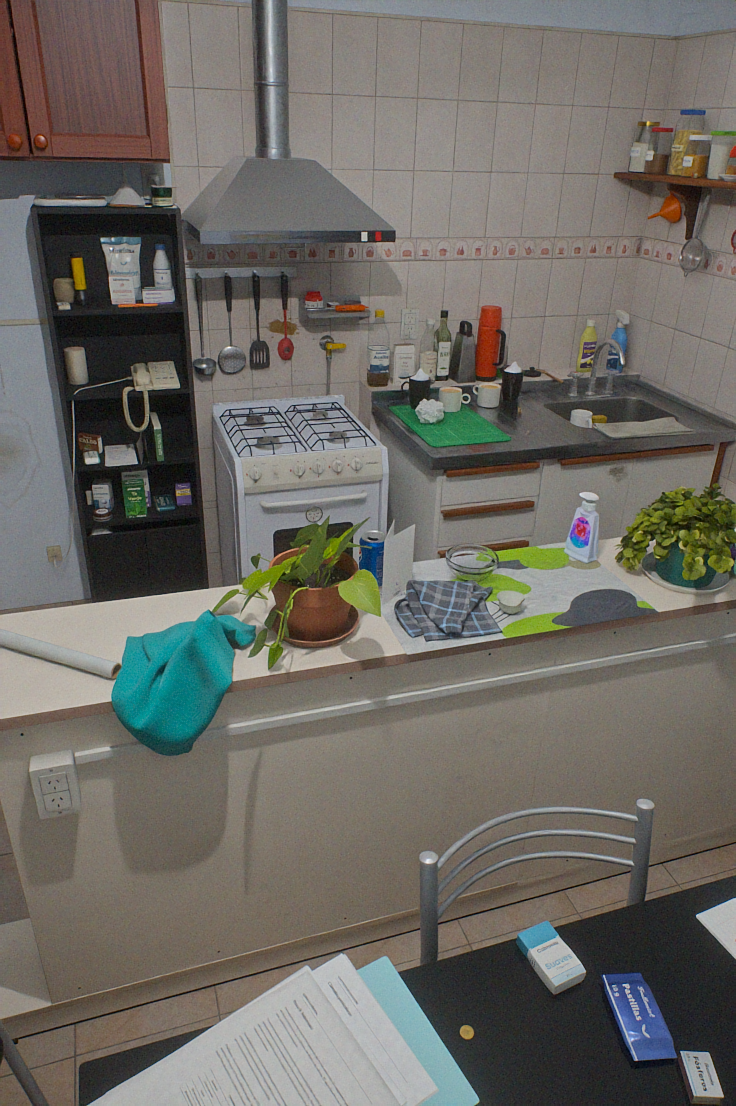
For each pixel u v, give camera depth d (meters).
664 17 2.886
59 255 2.627
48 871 1.544
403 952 1.951
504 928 2.018
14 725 1.352
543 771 1.867
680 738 1.971
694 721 1.958
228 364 2.932
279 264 2.862
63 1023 1.758
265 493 2.590
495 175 2.956
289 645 1.554
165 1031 1.765
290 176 2.466
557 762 1.867
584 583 1.802
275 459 2.554
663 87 3.000
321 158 2.745
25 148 2.150
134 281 2.666
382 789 1.727
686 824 2.153
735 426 2.868
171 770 1.524
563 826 1.987
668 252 3.112
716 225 2.858
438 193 2.921
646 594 1.768
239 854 1.683
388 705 1.606
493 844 1.292
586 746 1.874
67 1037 1.747
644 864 1.299
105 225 2.629
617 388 3.313
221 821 1.624
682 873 2.186
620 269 3.291
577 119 2.955
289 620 1.543
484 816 1.875
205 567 3.089
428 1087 0.970
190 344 2.688
